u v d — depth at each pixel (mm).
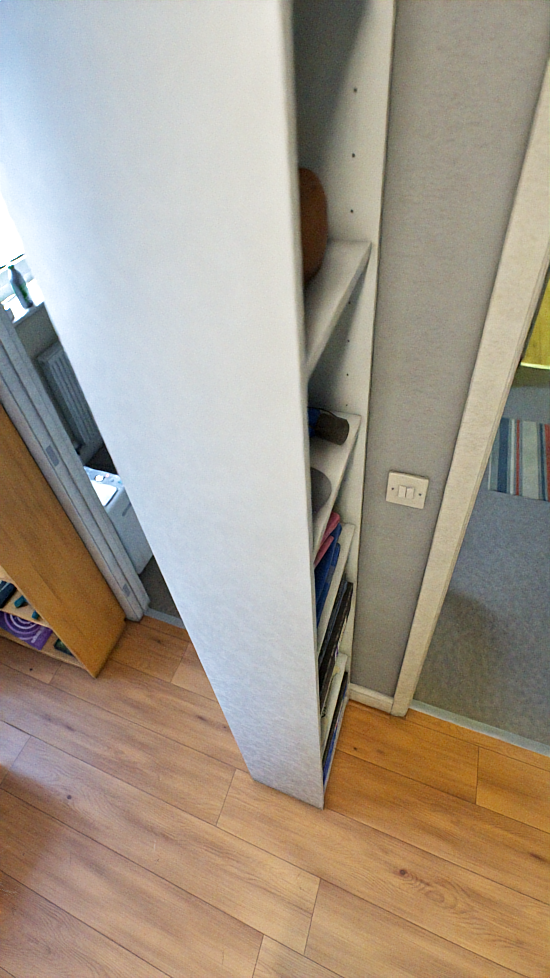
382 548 1187
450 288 707
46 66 318
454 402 835
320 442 839
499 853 1526
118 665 2075
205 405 484
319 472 764
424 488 986
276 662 880
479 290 694
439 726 1796
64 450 1541
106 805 1715
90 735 1885
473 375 772
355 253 641
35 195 389
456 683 1898
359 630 1512
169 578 802
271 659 879
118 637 2155
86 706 1965
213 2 262
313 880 1522
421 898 1469
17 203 401
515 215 602
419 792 1658
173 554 736
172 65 290
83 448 2956
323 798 1587
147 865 1585
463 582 2202
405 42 542
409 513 1066
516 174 586
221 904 1501
